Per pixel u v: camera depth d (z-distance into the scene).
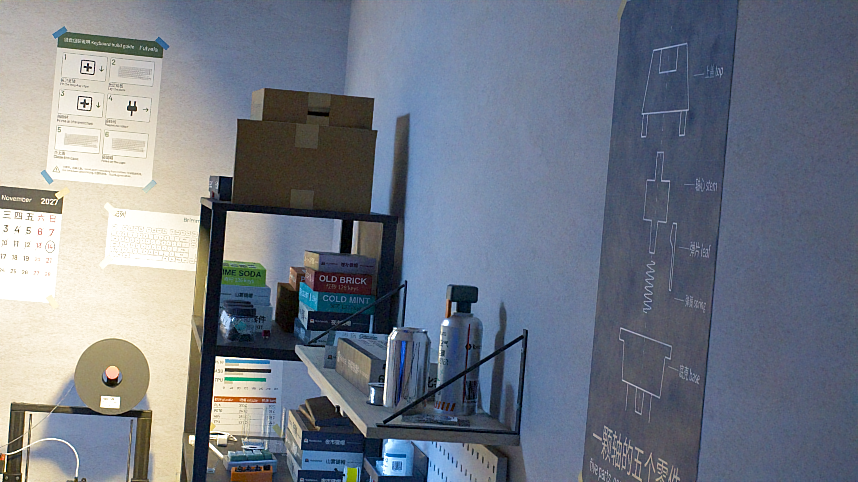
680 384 1.730
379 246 4.000
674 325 1.764
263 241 4.964
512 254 2.562
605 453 1.982
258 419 4.981
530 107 2.516
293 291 4.043
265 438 4.345
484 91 2.874
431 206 3.318
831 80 1.406
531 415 2.364
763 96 1.560
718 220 1.653
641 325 1.879
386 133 4.026
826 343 1.376
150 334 4.921
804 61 1.468
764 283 1.522
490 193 2.760
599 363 2.036
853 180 1.347
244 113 4.942
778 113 1.519
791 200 1.473
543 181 2.398
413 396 2.548
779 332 1.478
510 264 2.571
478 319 2.617
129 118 4.887
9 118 4.833
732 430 1.574
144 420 4.674
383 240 3.629
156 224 4.911
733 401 1.577
